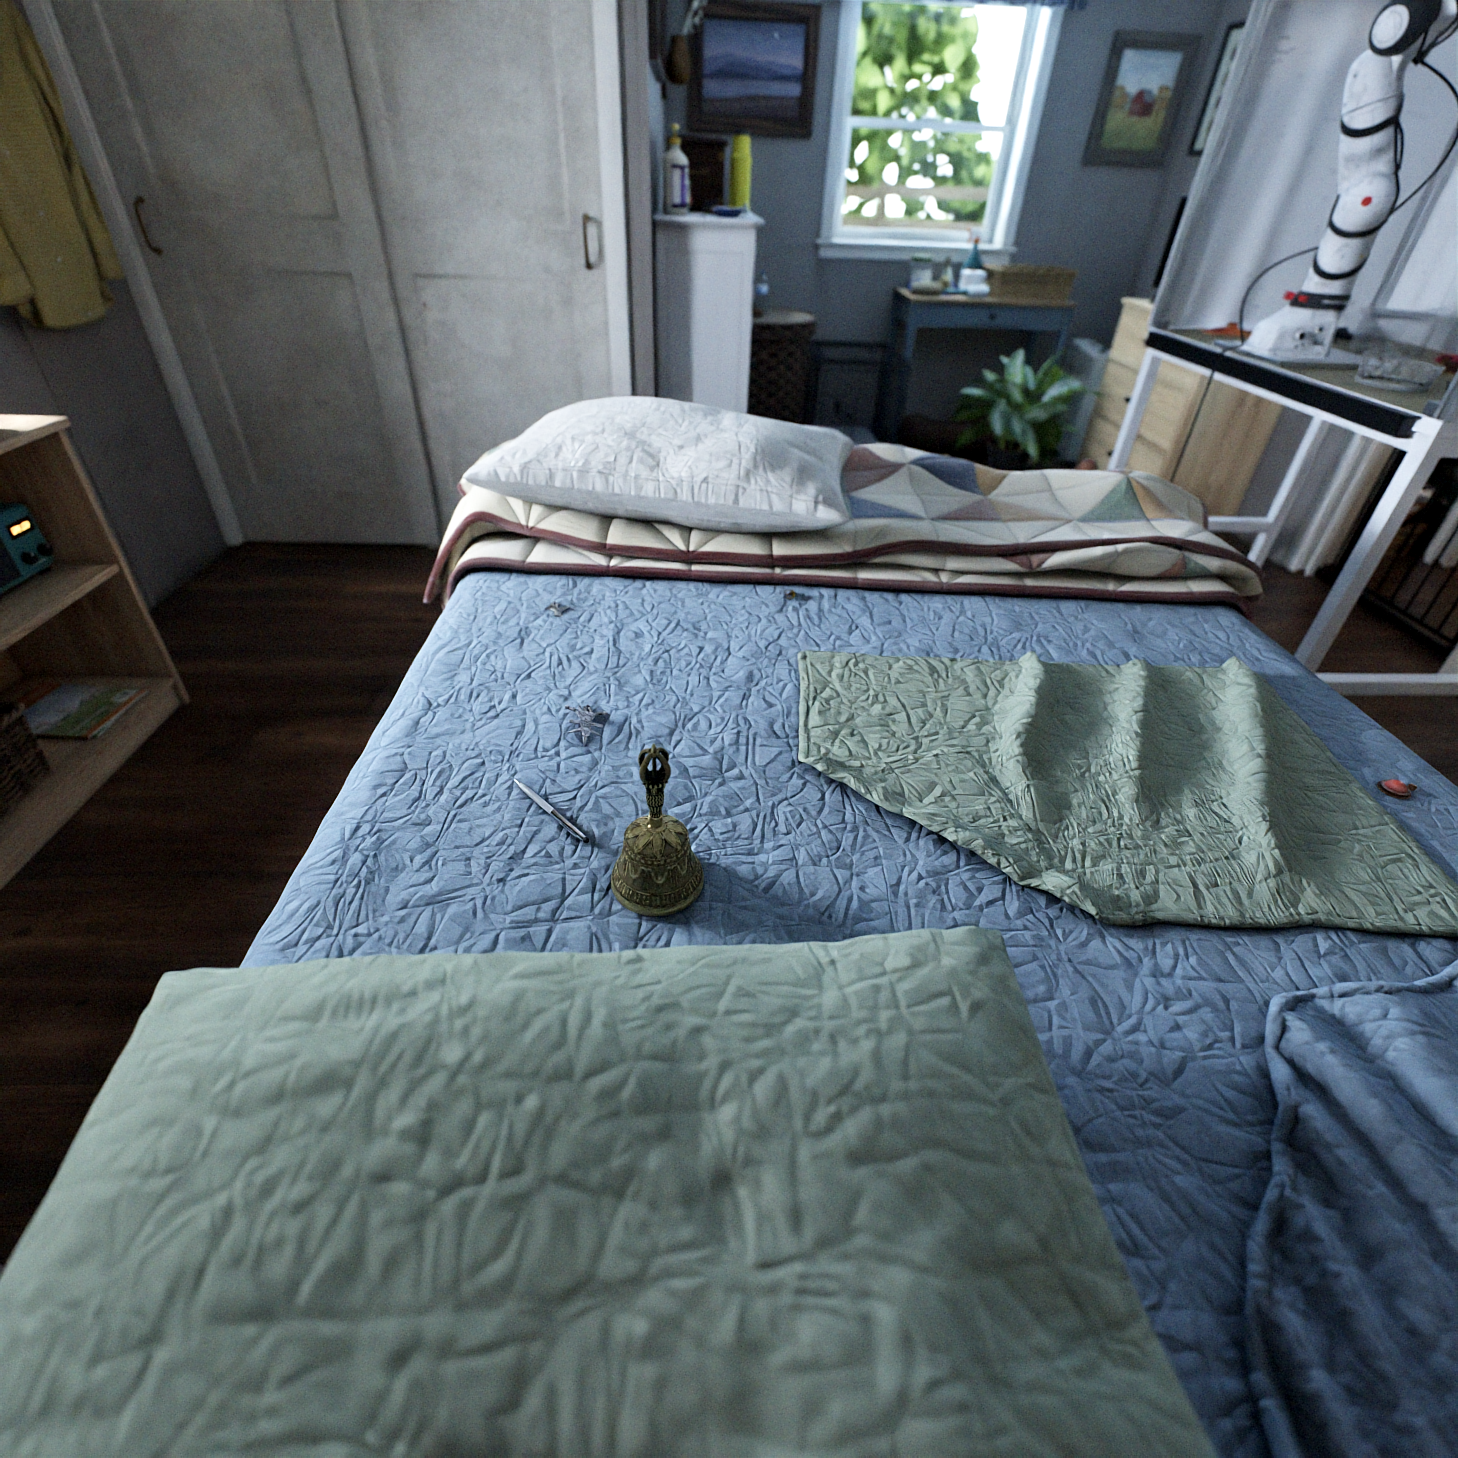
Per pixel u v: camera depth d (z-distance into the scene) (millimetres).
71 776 1636
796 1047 463
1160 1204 525
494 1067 430
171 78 2063
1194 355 2182
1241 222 2296
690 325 2548
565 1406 324
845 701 1010
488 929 692
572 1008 469
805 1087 440
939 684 1052
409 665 2201
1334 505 2808
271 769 1805
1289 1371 430
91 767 1707
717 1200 390
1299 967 690
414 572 2704
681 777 878
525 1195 382
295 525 2810
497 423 2660
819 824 823
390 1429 315
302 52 2041
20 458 1621
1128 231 3903
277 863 1565
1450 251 2217
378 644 2291
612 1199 384
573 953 557
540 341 2512
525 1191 383
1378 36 1638
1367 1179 506
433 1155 393
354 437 2635
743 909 723
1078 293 4063
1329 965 693
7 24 1776
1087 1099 582
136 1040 494
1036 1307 375
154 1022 505
